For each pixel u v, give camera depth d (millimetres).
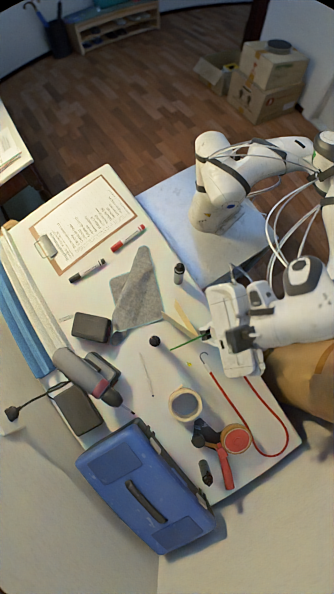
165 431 871
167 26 2147
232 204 768
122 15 1757
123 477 680
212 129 1872
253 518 699
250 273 1707
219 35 2117
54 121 1900
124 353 908
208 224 1062
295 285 517
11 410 618
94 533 577
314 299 484
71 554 437
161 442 865
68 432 895
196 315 926
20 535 367
